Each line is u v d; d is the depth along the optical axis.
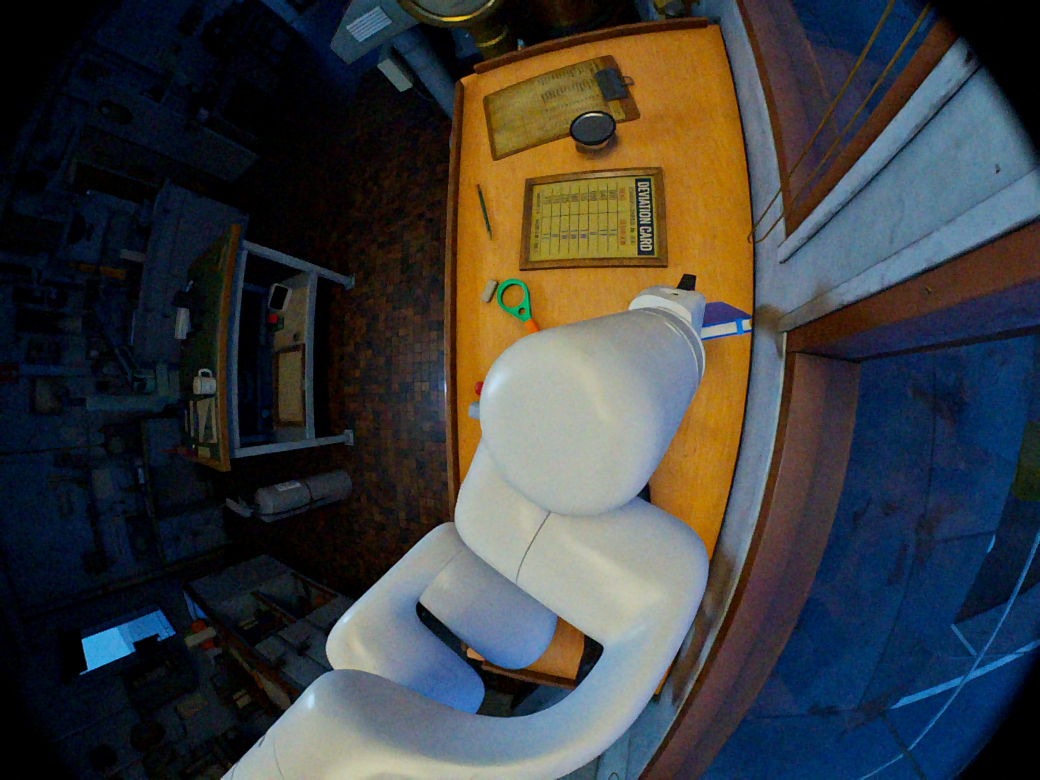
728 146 0.410
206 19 1.606
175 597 1.916
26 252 0.938
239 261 1.191
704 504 0.459
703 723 0.310
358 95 1.955
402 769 0.072
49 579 1.088
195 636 1.249
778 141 0.272
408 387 1.751
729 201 0.421
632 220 0.480
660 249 0.461
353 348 1.908
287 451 2.229
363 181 1.893
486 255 0.581
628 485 0.095
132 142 1.583
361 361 1.883
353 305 1.907
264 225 2.411
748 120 0.365
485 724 0.108
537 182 0.530
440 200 1.657
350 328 1.917
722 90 0.397
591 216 0.504
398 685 0.133
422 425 1.723
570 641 0.542
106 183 1.925
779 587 0.287
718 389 0.449
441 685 0.211
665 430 0.100
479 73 0.574
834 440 0.266
